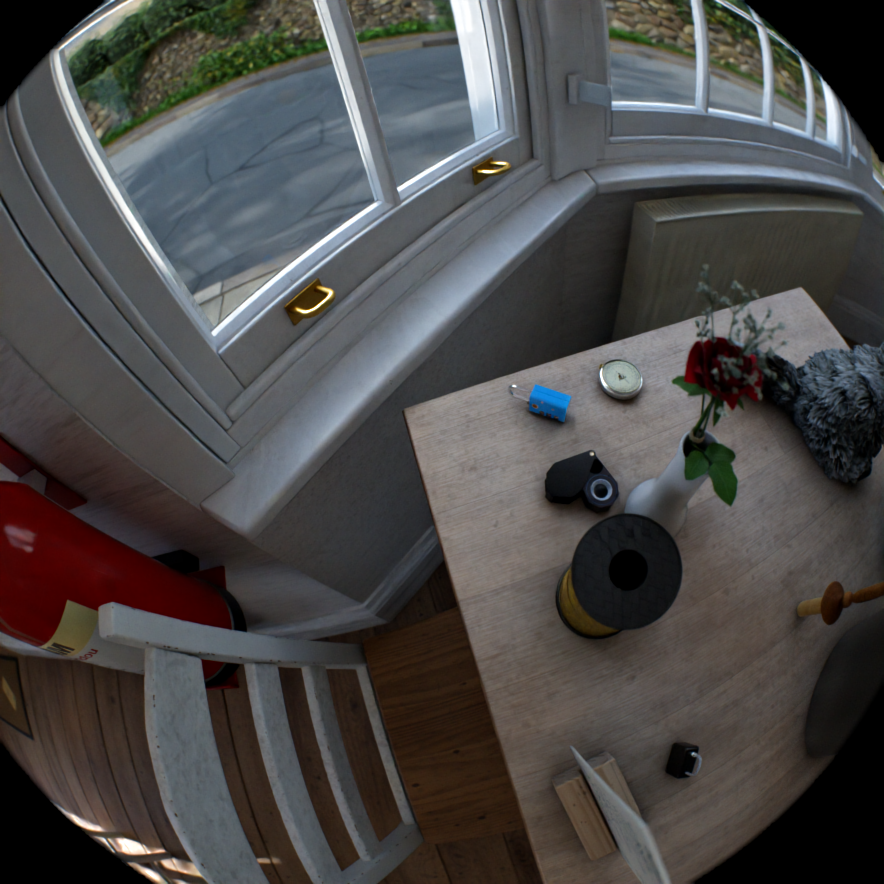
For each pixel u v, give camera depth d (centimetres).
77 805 60.8
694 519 34.4
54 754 77.9
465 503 40.3
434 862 64.2
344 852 67.9
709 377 19.7
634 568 27.6
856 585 24.0
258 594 68.9
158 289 28.6
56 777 68.5
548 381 45.9
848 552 26.5
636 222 70.5
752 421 38.0
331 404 44.6
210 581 53.3
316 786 81.2
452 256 53.9
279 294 39.7
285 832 72.1
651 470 38.1
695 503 35.2
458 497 40.8
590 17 38.4
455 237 52.4
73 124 15.2
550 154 58.9
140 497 36.5
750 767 19.0
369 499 68.9
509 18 36.7
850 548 26.6
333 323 44.3
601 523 26.9
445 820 43.1
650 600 23.3
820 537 28.9
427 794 46.2
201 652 31.2
